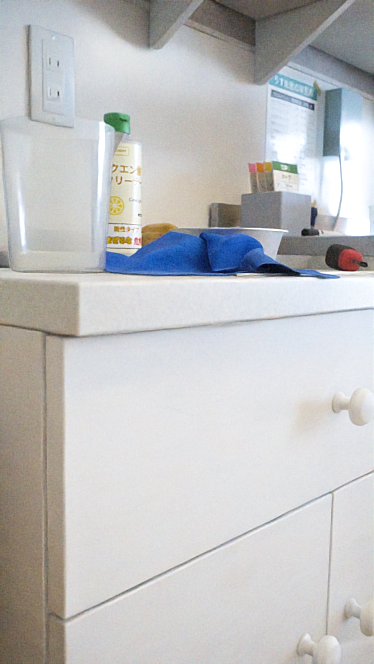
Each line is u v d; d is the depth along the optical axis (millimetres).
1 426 392
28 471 373
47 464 361
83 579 368
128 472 386
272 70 1099
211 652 463
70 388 348
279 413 499
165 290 374
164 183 999
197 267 539
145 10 938
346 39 1203
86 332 334
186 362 415
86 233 872
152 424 397
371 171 1477
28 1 799
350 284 532
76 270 596
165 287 373
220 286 410
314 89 1274
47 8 819
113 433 374
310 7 1037
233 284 419
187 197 1039
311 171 1294
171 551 421
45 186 842
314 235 1000
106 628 385
